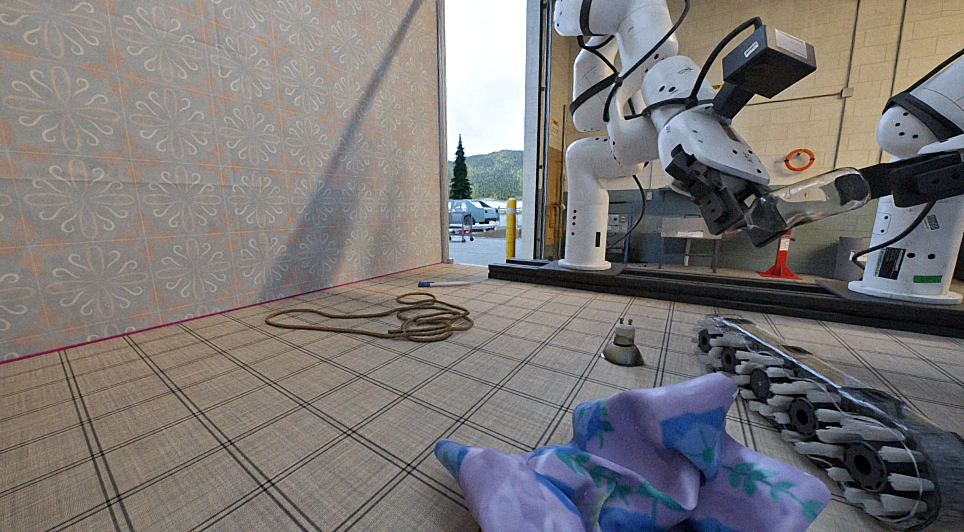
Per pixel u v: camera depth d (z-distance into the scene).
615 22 0.555
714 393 0.174
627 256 5.605
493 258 6.110
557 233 5.689
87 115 0.464
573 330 0.521
